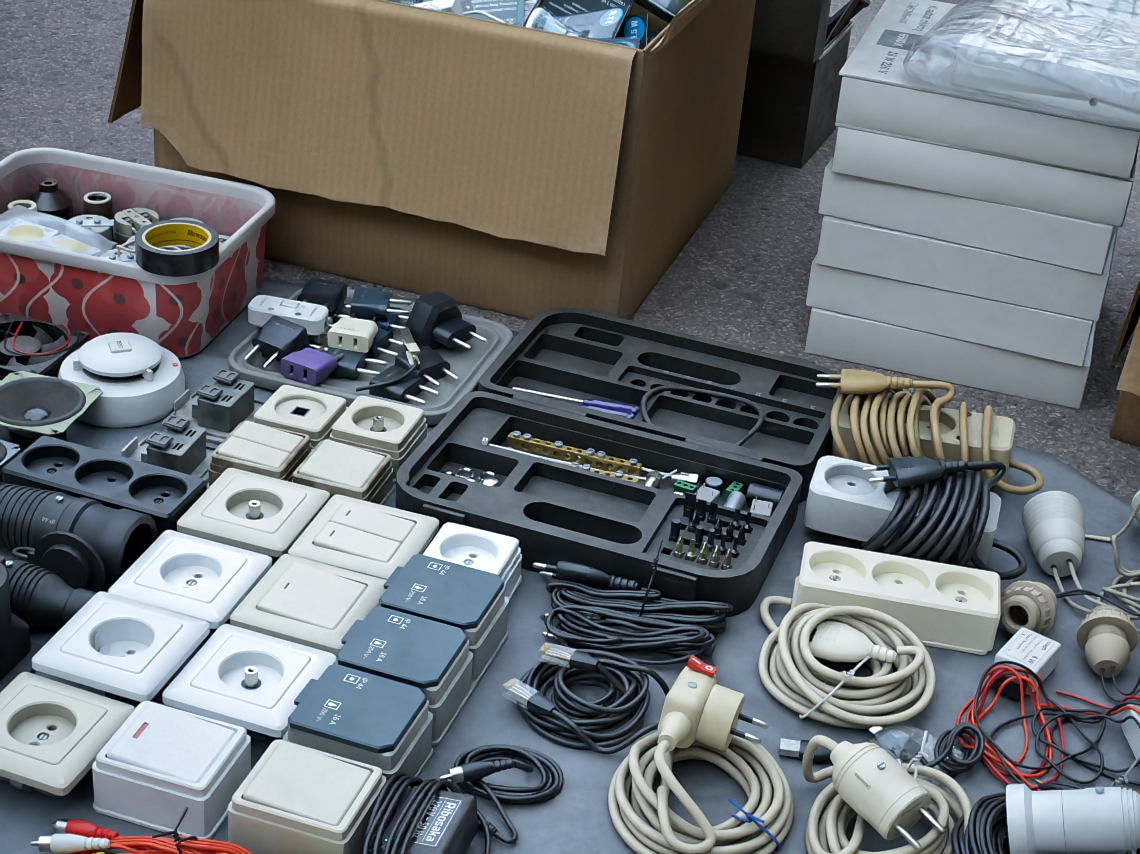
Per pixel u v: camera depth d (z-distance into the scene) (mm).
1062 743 1216
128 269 1517
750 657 1278
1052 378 1609
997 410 1604
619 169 1583
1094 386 1655
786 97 2001
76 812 1099
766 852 1105
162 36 1645
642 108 1563
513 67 1558
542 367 1555
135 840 1052
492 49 1559
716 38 1758
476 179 1600
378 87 1602
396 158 1618
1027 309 1583
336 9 1591
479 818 1106
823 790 1148
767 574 1359
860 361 1655
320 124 1629
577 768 1166
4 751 1091
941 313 1611
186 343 1559
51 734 1121
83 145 1940
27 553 1267
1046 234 1549
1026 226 1551
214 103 1650
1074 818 1067
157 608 1210
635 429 1457
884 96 1539
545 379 1559
